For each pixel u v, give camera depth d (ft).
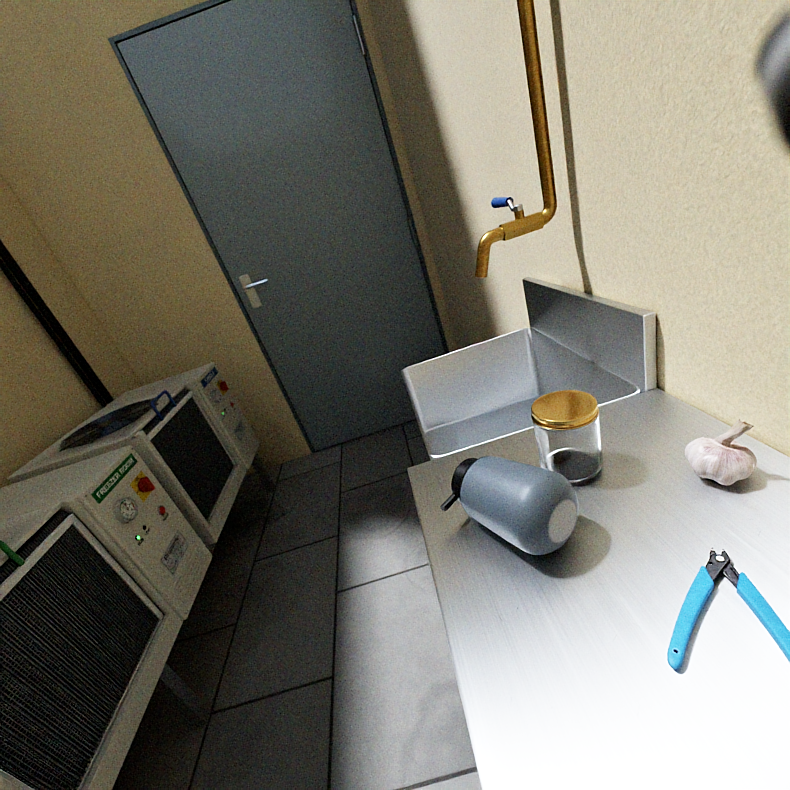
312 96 5.600
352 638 4.177
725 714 0.831
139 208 5.968
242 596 5.188
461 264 4.970
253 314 6.783
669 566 1.139
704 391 1.639
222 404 5.997
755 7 1.023
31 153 5.561
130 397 5.779
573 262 2.319
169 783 3.490
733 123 1.172
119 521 3.409
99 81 5.309
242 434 6.329
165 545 3.852
